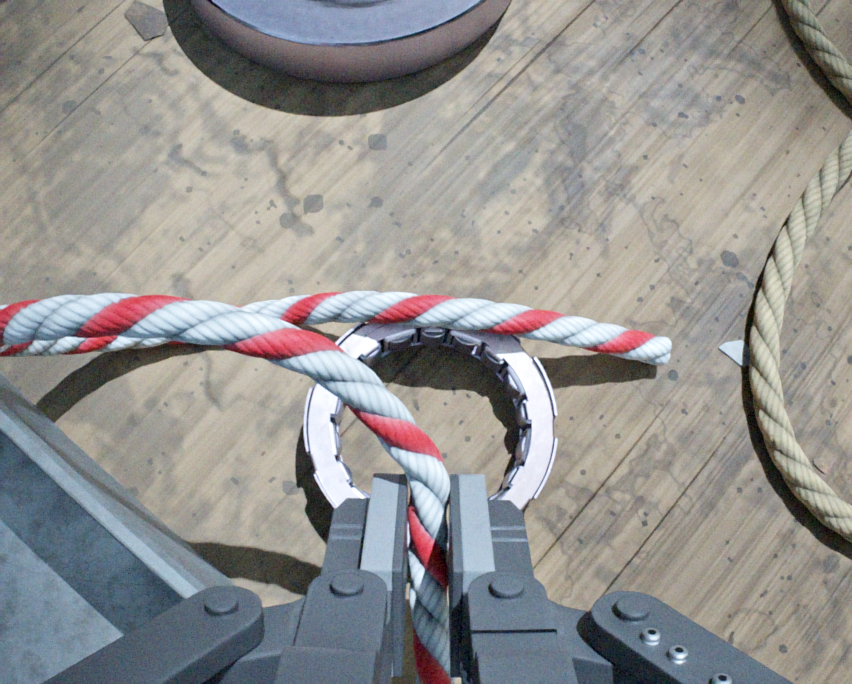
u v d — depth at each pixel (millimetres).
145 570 211
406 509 165
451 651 144
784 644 217
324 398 214
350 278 237
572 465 227
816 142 255
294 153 245
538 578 219
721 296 241
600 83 256
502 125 251
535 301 238
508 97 253
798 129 256
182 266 235
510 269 240
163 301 148
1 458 216
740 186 250
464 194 245
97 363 227
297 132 247
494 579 132
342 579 132
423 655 167
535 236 242
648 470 227
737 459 229
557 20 261
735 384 234
